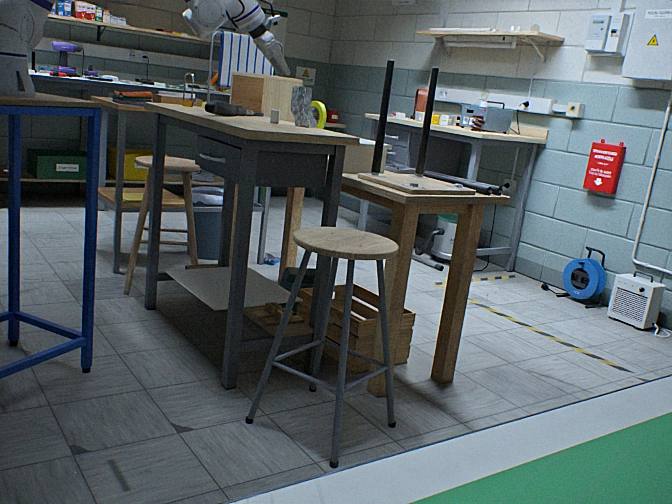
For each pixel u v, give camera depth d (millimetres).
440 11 4817
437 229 4312
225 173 2181
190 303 3038
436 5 4900
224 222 2982
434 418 2236
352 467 280
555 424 340
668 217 3525
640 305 3475
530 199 4265
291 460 1882
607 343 3212
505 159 4421
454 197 2196
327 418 2145
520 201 4257
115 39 4951
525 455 306
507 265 4367
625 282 3539
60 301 2862
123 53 4957
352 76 5791
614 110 3761
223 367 2256
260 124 2243
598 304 3821
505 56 4387
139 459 1795
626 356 3066
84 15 4637
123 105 3114
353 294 2914
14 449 1769
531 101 4160
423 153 2414
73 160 4624
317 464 1878
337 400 1866
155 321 2773
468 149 4694
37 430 1871
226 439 1947
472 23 4613
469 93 4589
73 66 4638
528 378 2671
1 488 1607
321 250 1817
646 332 3461
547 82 4123
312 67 5973
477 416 2290
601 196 3849
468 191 2255
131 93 3151
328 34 5975
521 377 2672
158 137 2701
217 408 2120
